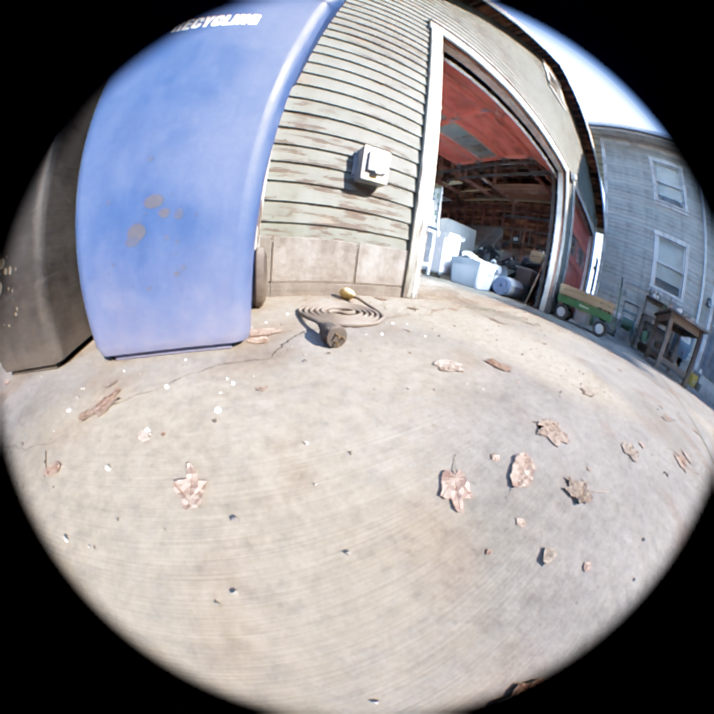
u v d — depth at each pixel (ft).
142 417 0.636
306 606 0.268
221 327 1.174
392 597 0.309
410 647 0.176
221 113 0.541
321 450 0.744
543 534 0.409
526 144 4.930
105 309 0.706
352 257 3.154
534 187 10.589
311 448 0.745
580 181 6.019
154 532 0.291
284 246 2.648
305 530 0.463
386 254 3.369
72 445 0.315
